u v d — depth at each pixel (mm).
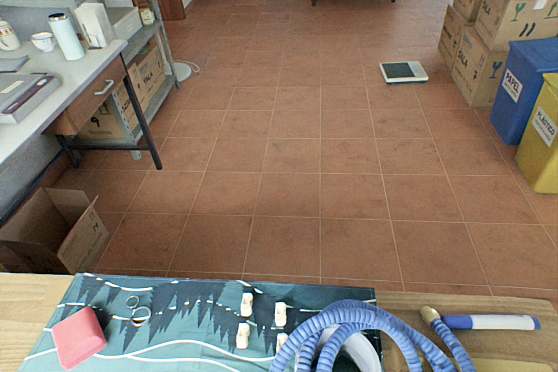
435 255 1564
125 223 1815
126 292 609
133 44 2186
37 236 1584
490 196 1798
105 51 1555
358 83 2731
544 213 1698
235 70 3028
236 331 547
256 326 551
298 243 1653
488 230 1645
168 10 3963
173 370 511
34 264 1526
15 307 603
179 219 1812
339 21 3704
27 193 1792
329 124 2355
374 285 1476
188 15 4133
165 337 547
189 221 1797
